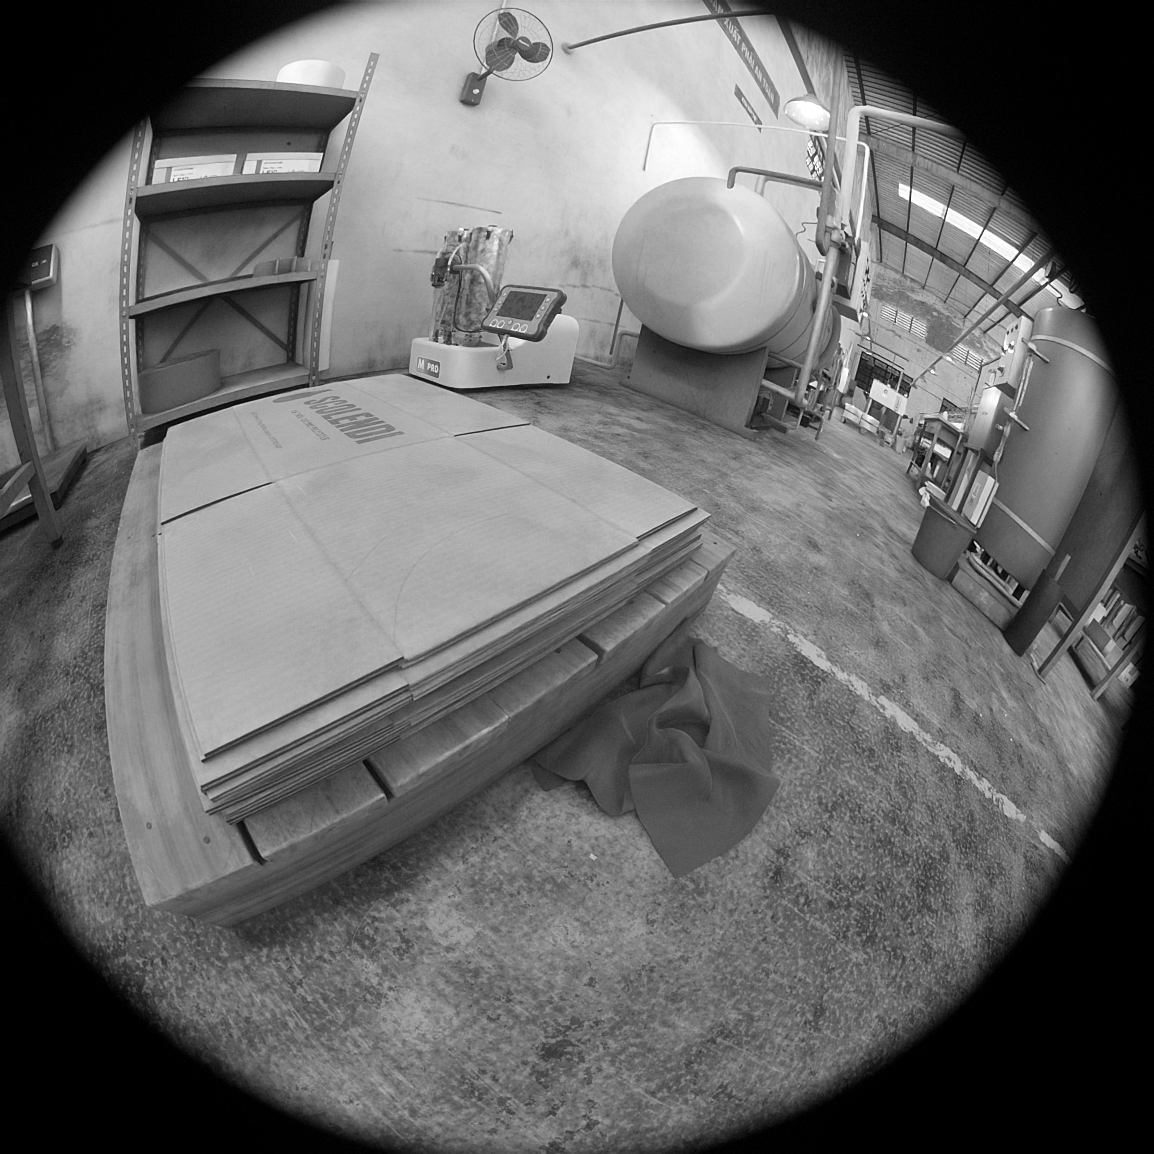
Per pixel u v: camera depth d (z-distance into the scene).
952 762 0.422
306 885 0.236
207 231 0.764
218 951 0.152
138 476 0.509
